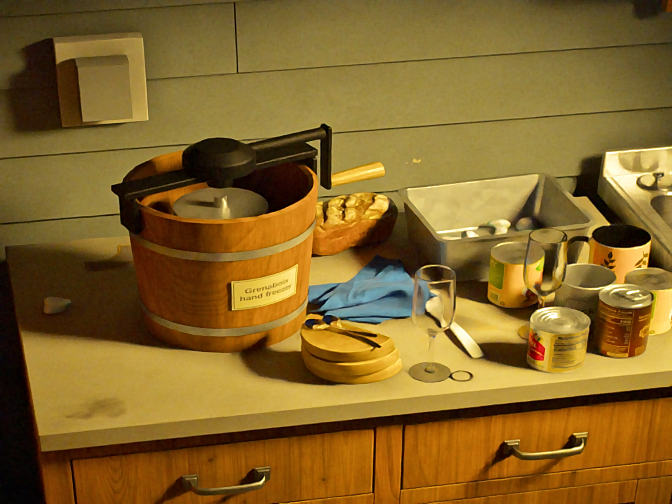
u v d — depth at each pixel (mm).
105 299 2771
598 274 2699
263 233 2490
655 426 2683
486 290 2797
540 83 2996
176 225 2474
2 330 3105
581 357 2576
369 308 2712
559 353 2553
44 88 2828
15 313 2807
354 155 3018
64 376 2570
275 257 2533
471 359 2612
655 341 2658
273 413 2493
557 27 2930
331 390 2537
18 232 2990
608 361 2607
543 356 2565
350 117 2963
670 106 3071
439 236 2757
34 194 2943
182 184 2512
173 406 2500
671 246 2854
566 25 2931
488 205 2962
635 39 2971
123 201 2509
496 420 2611
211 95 2891
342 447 2587
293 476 2605
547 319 2570
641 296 2582
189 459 2545
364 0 2837
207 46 2830
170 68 2839
